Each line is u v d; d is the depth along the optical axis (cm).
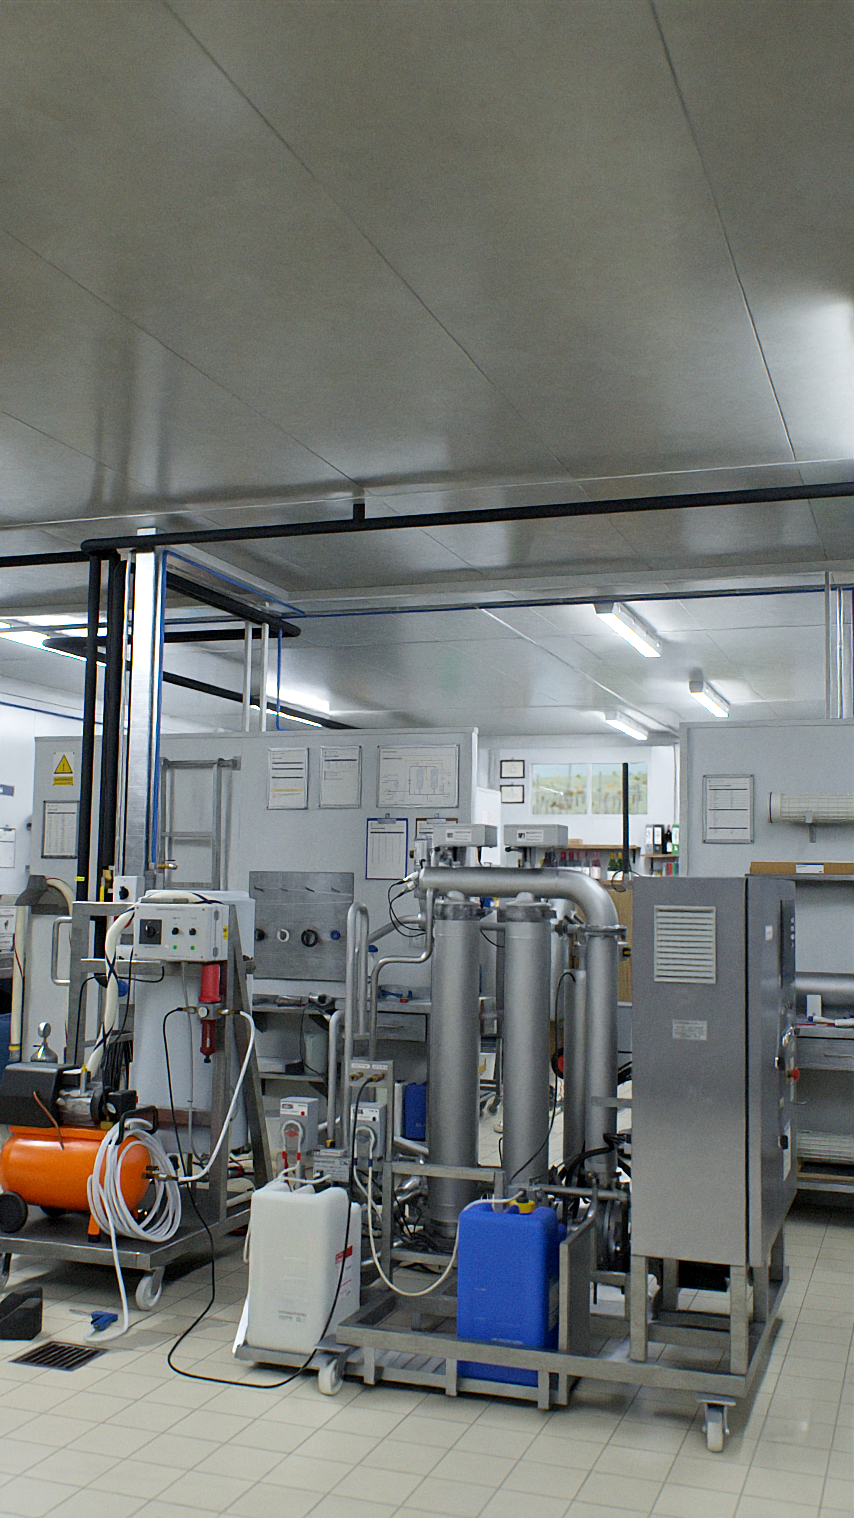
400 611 771.3
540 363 432.1
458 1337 389.7
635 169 315.1
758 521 610.5
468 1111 474.8
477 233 347.2
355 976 494.5
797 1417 383.8
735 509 592.1
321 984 739.5
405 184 323.7
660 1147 375.5
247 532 608.0
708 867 678.8
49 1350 428.0
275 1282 412.2
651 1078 377.9
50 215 341.9
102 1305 474.0
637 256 358.2
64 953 792.7
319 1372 392.6
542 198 329.0
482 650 952.7
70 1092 494.1
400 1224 462.1
